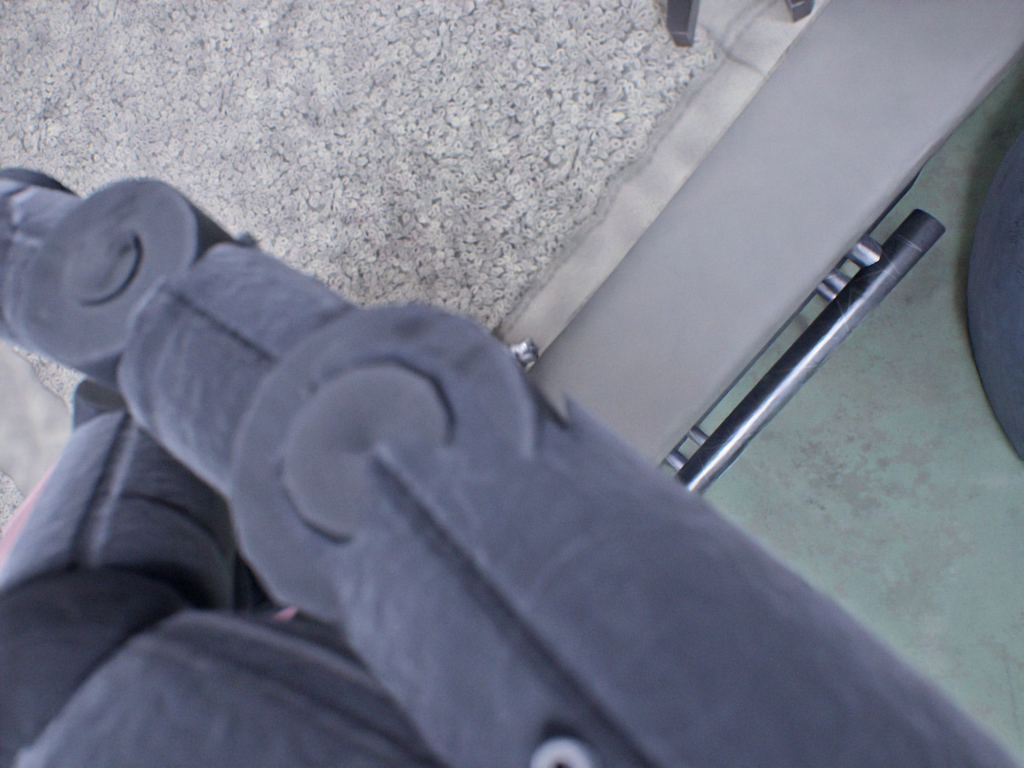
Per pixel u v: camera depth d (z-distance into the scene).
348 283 0.210
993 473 0.810
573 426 0.056
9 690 0.050
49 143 0.245
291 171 0.215
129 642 0.054
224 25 0.221
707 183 0.181
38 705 0.050
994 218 0.712
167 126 0.229
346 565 0.052
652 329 0.186
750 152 0.177
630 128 0.183
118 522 0.065
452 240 0.199
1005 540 0.808
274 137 0.216
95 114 0.238
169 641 0.051
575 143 0.187
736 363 0.181
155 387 0.067
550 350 0.195
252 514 0.056
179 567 0.064
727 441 0.288
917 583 0.836
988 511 0.812
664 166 0.180
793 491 0.877
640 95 0.182
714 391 0.184
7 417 0.254
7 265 0.078
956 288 0.817
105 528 0.064
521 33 0.191
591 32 0.185
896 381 0.838
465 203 0.197
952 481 0.823
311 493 0.054
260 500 0.057
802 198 0.174
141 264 0.071
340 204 0.210
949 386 0.821
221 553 0.074
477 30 0.195
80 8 0.239
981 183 0.807
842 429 0.858
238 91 0.220
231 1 0.220
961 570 0.822
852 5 0.170
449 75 0.198
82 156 0.240
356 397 0.056
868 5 0.169
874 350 0.845
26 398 0.251
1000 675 0.812
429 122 0.200
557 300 0.190
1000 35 0.160
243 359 0.063
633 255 0.187
